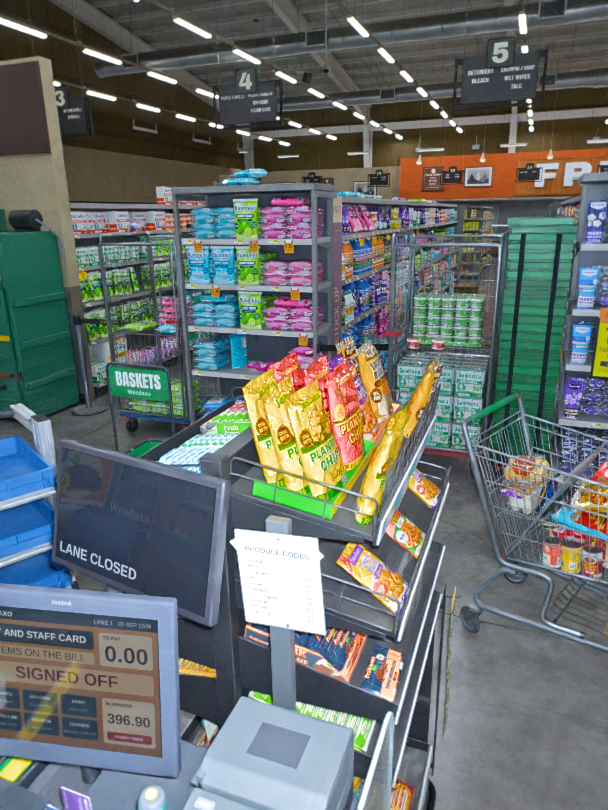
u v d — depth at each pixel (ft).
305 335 14.162
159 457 4.703
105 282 16.018
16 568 6.870
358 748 3.999
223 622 3.863
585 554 7.617
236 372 15.323
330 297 15.082
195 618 3.190
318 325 14.709
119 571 3.464
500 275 12.453
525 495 8.266
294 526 3.576
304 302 14.212
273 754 2.843
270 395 3.534
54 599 2.937
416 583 3.861
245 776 2.755
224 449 3.732
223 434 4.580
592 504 7.367
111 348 16.488
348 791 3.024
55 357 18.841
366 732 4.117
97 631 2.924
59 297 18.664
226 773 2.781
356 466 4.200
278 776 2.734
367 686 3.899
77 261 19.542
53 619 2.951
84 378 18.974
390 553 4.312
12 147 18.054
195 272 14.802
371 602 3.776
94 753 3.042
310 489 3.569
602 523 7.442
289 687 3.461
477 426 13.470
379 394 4.865
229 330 14.874
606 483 7.645
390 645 4.325
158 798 2.670
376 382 4.859
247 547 3.231
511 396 9.040
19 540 6.067
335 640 4.005
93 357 21.357
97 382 20.668
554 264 12.209
